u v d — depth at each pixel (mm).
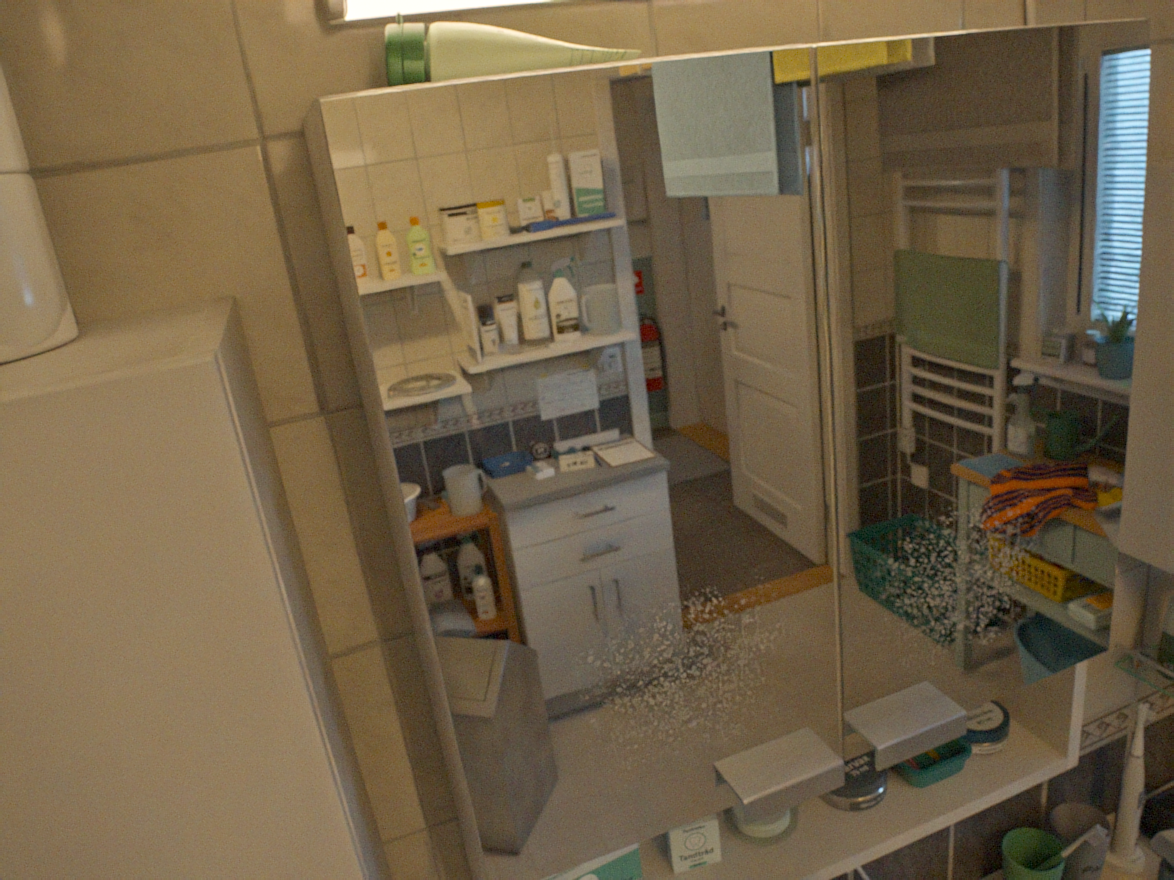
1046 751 862
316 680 502
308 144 585
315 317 637
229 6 564
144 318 557
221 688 430
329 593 698
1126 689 1102
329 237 590
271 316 626
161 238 588
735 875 774
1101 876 1073
